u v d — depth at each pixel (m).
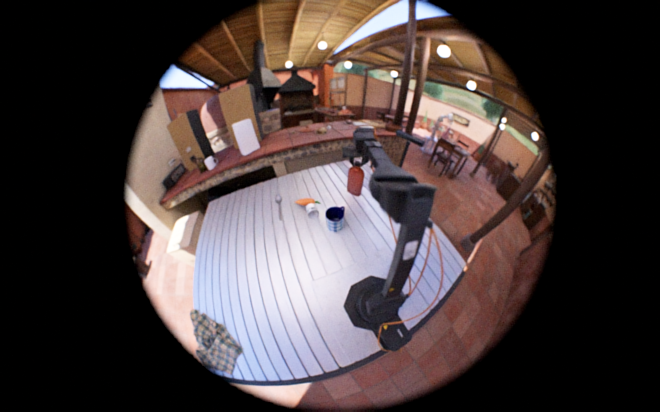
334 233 0.556
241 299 0.304
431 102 5.102
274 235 0.534
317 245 0.512
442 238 0.520
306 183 0.796
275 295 0.356
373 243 0.527
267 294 0.345
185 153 0.600
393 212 0.172
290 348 0.210
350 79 3.448
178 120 0.375
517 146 1.617
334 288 0.379
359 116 4.814
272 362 0.154
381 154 0.287
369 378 0.328
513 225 1.271
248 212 0.613
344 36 1.329
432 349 0.429
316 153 1.050
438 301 0.310
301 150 0.964
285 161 0.999
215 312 0.221
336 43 1.631
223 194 1.022
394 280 0.195
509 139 1.912
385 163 0.260
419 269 0.425
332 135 1.054
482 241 1.198
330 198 0.708
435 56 1.044
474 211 1.662
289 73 3.497
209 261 0.374
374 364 0.443
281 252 0.477
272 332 0.245
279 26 0.690
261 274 0.397
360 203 0.687
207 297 0.252
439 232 0.547
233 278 0.356
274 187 0.766
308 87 3.275
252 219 0.583
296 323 0.285
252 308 0.294
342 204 0.679
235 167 0.772
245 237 0.516
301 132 1.146
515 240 0.993
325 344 0.238
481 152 3.507
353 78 3.445
